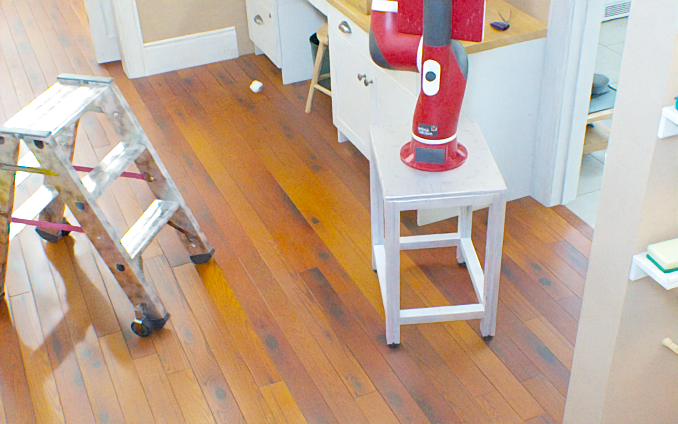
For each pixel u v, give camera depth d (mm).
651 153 1608
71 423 2696
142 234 3028
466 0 2433
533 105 3400
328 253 3375
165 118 4369
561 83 3254
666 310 1896
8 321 3112
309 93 4296
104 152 4105
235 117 4348
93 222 2815
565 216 3521
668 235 1756
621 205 1733
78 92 2937
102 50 4892
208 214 3634
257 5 4607
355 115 3776
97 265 3372
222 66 4864
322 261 3334
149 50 4729
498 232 2668
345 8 3476
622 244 1765
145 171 3149
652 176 1638
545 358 2852
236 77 4737
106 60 4932
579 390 2078
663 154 1617
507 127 3407
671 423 2173
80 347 2983
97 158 4065
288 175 3868
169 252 3421
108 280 3288
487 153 2747
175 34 4757
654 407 2098
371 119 3600
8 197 2857
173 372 2865
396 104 3348
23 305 3183
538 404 2687
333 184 3791
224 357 2914
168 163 3996
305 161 3963
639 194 1672
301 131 4201
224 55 4921
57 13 5653
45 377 2868
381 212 3094
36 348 2987
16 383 2850
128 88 4674
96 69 4896
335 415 2681
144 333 2993
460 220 3147
